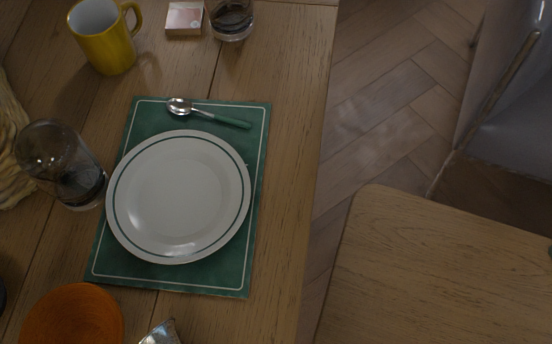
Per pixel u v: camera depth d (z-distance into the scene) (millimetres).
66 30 803
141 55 768
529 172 1096
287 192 643
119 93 737
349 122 1562
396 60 1659
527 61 839
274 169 660
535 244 885
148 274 601
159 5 814
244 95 719
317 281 1340
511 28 888
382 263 890
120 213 623
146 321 580
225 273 594
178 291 590
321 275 1346
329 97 1611
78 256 624
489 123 1036
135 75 750
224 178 641
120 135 703
